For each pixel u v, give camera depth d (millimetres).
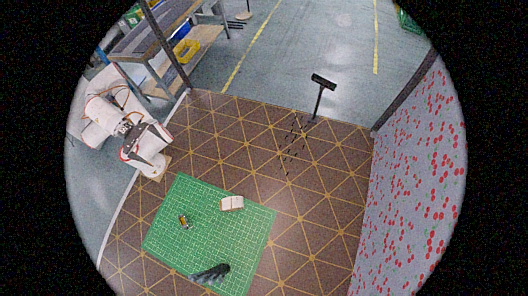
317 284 727
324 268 750
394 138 730
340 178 902
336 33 2514
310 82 2152
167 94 1870
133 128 555
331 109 1976
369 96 2011
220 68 2376
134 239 856
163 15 1686
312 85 2131
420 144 530
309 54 2354
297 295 717
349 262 750
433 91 501
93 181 1867
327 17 2706
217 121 1099
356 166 919
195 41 2233
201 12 1923
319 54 2342
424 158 492
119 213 916
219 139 1047
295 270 758
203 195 921
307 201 871
